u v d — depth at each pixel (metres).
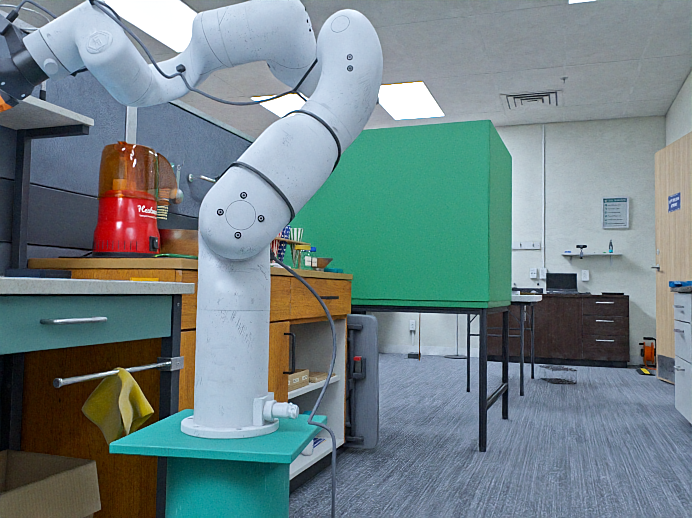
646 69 5.415
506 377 3.729
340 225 3.261
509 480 2.508
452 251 3.041
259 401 0.789
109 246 1.642
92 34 0.902
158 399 1.522
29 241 1.682
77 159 1.852
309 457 2.398
